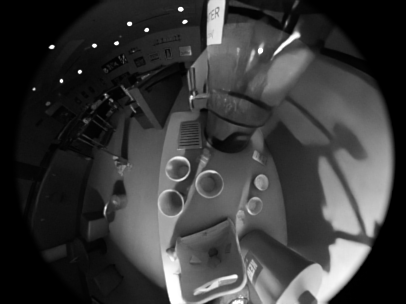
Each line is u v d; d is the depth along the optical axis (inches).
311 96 3.78
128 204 37.04
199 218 8.78
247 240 6.44
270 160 11.90
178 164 10.45
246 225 8.10
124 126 67.27
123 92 105.53
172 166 9.58
